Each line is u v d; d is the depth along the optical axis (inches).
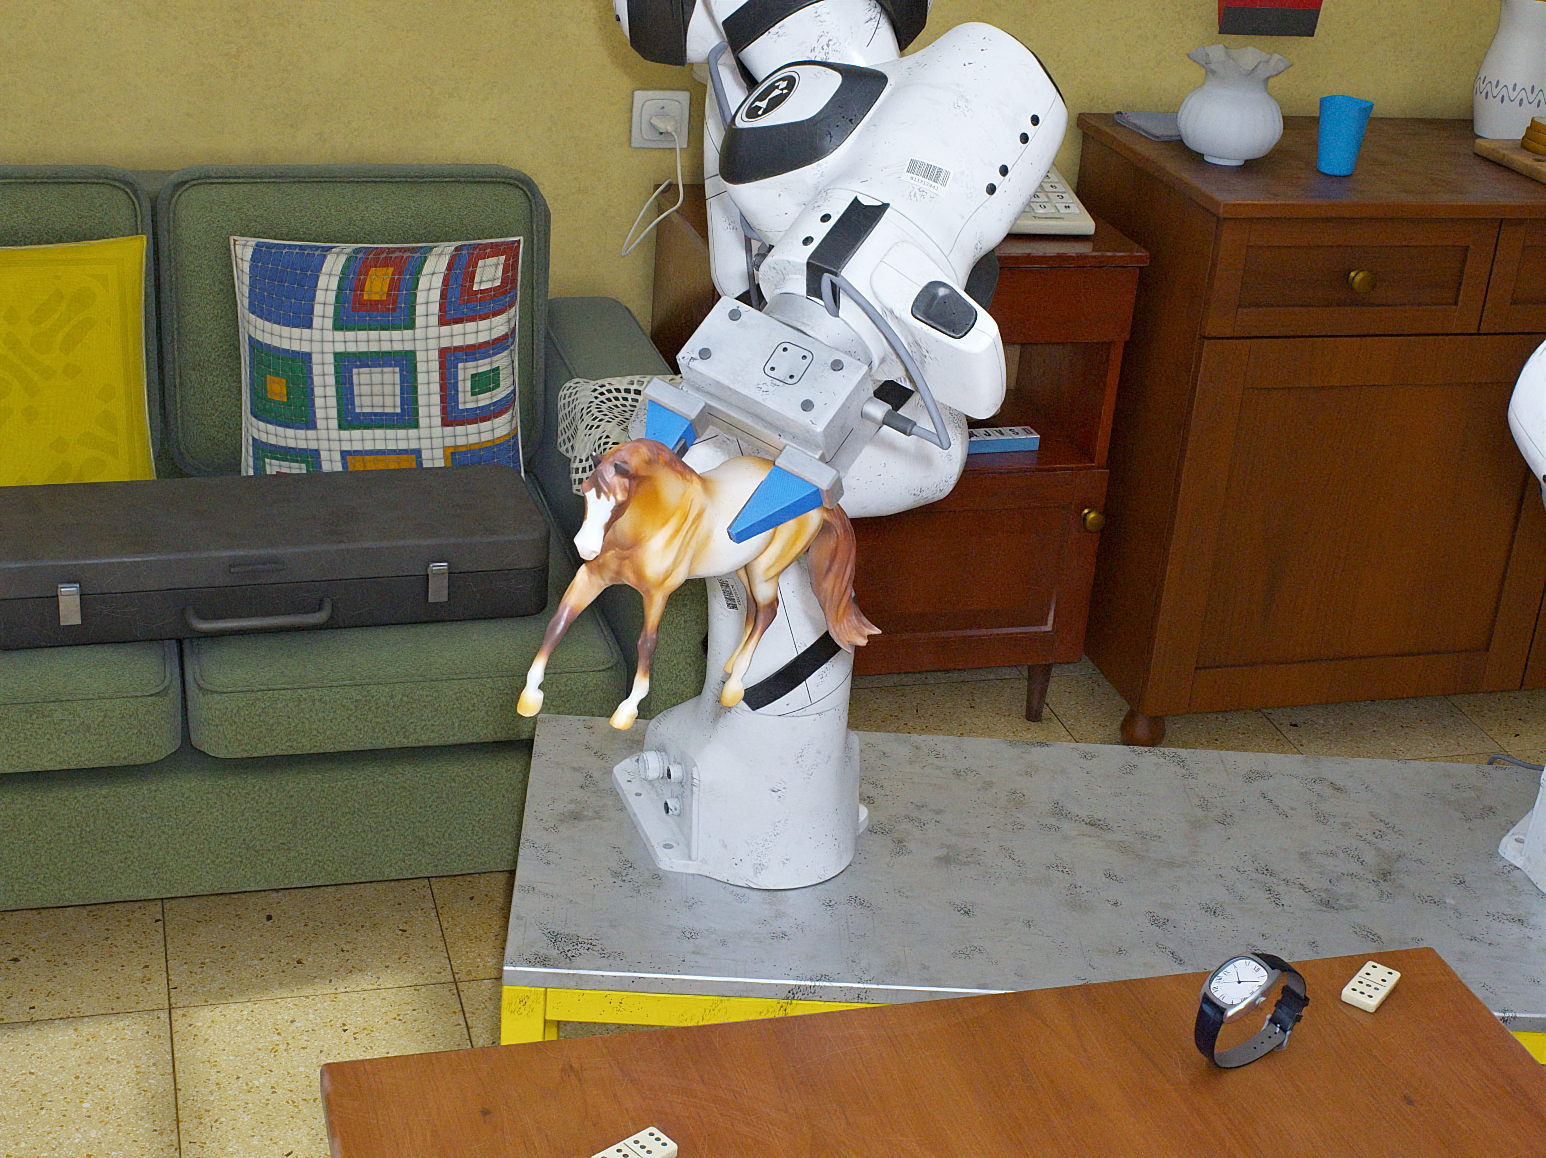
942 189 42.26
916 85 43.31
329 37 117.72
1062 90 130.23
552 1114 51.56
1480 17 135.56
